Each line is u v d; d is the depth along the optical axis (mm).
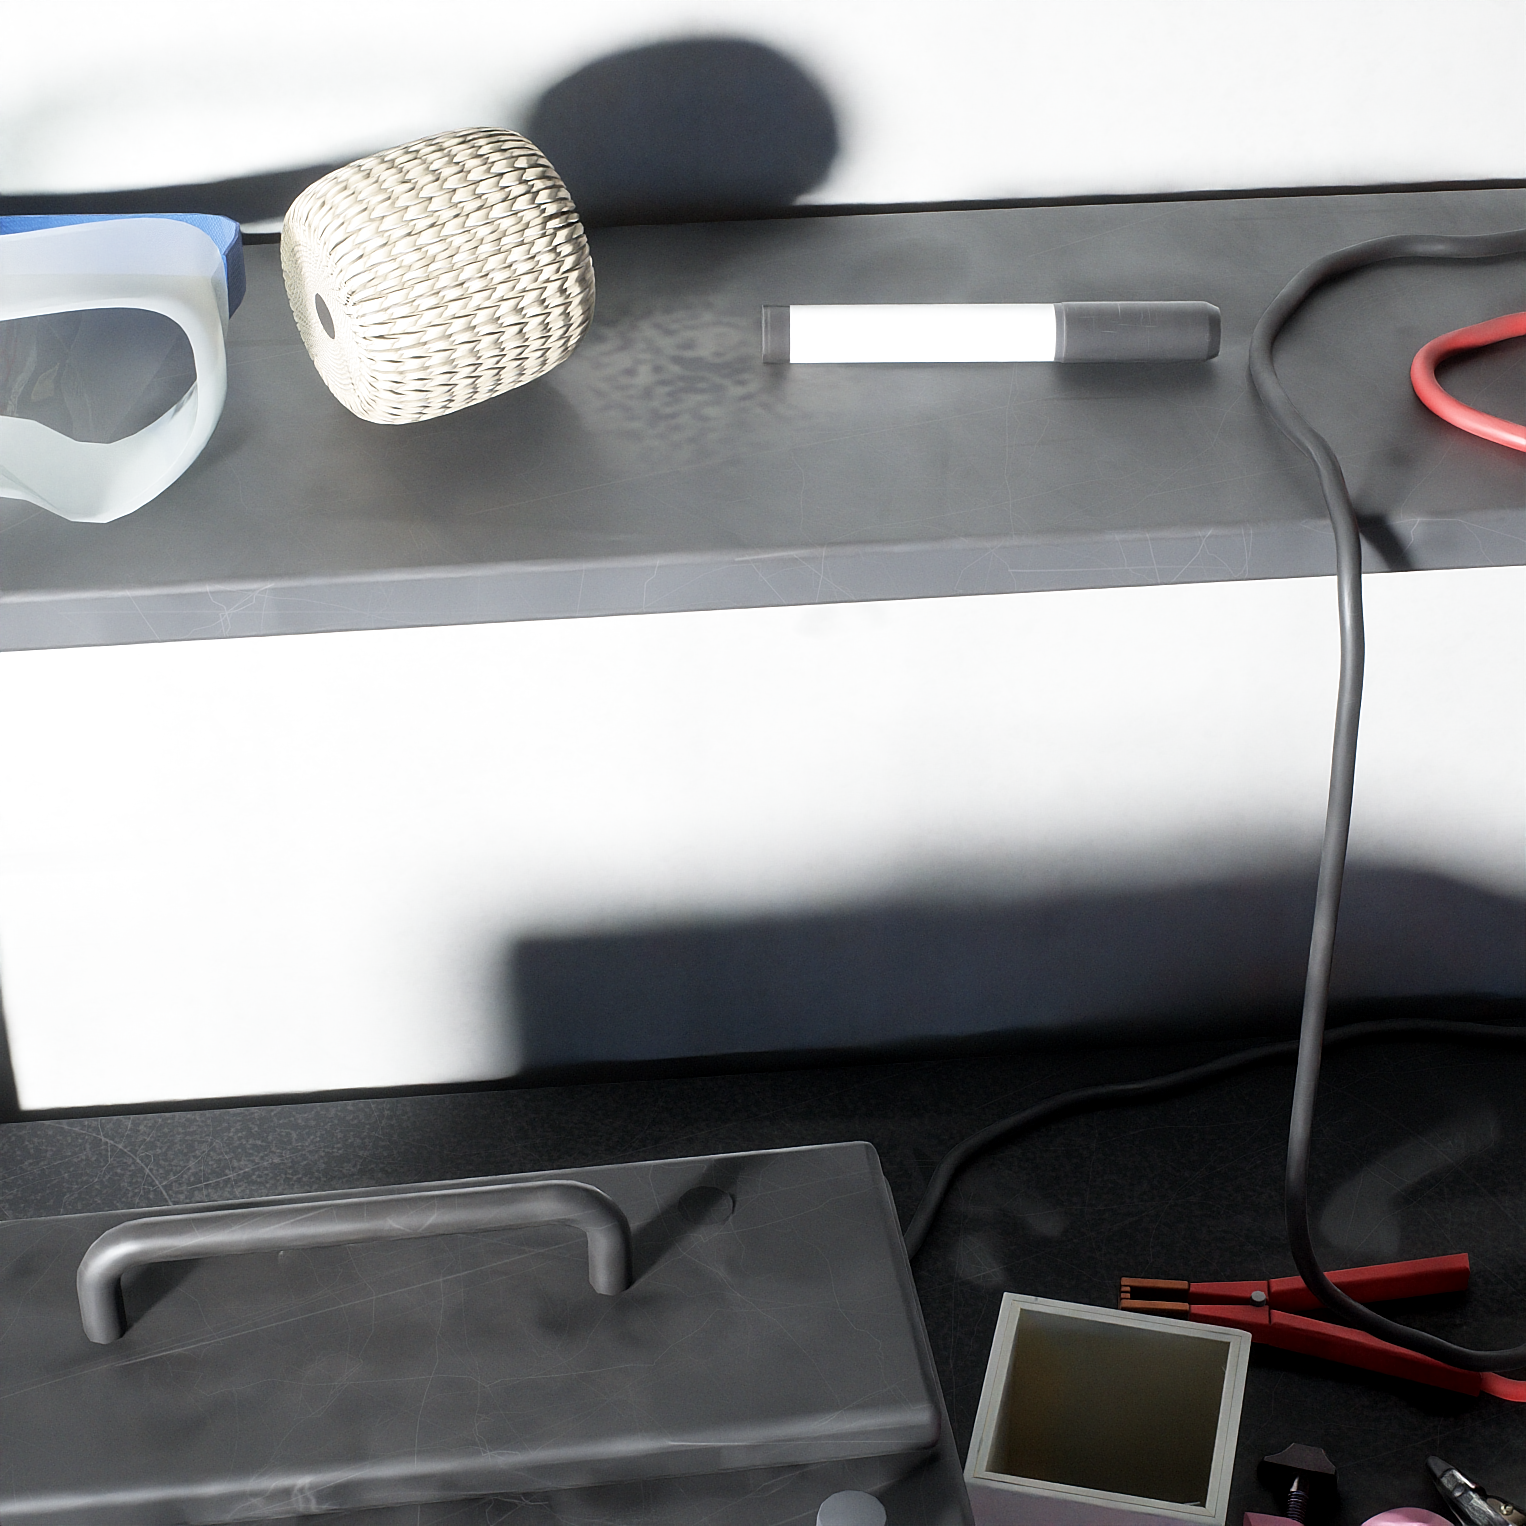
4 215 1071
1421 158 1119
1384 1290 1208
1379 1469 1150
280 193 1078
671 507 957
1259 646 1231
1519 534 966
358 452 978
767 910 1277
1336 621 1228
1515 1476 1148
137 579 925
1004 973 1310
